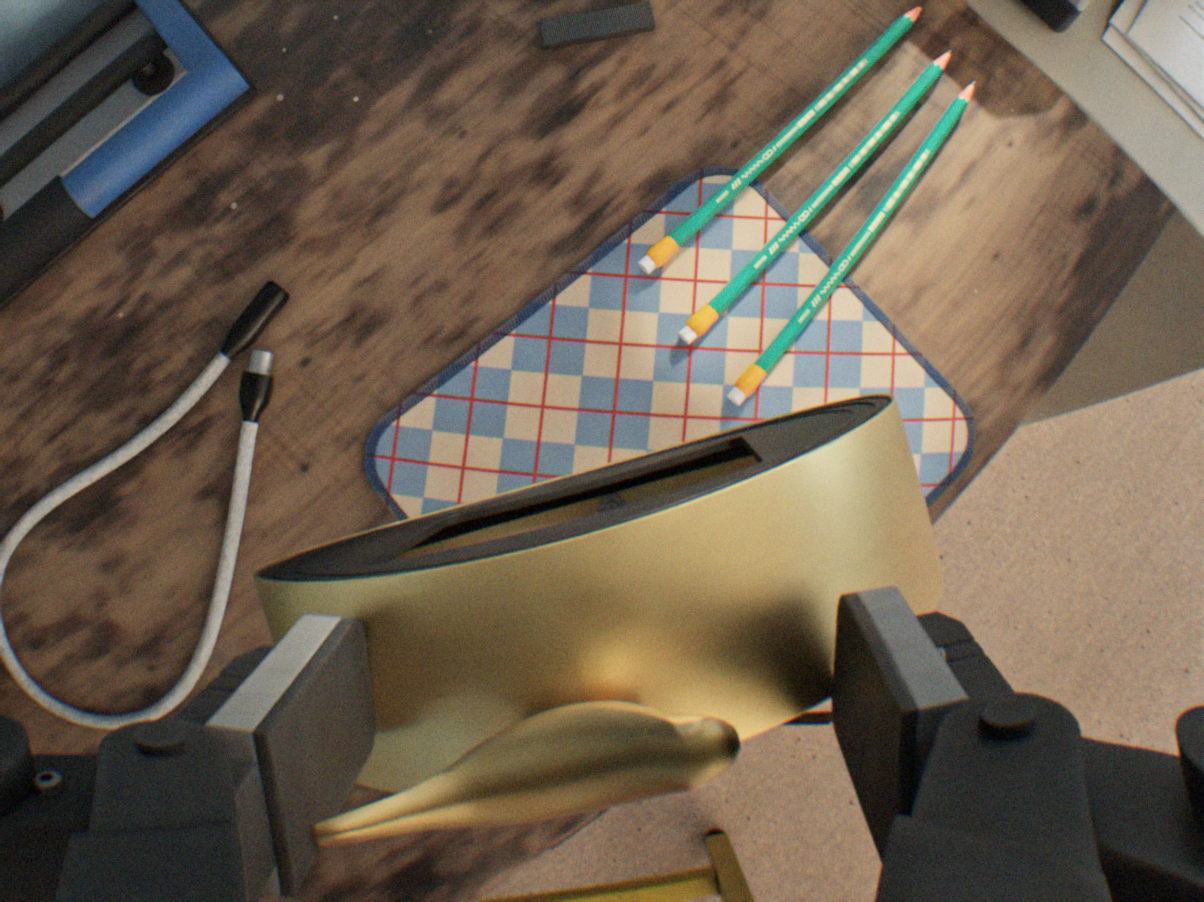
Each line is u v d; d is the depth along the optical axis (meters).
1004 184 0.438
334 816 0.088
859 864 0.798
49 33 0.539
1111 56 0.481
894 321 0.416
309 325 0.439
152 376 0.432
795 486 0.116
